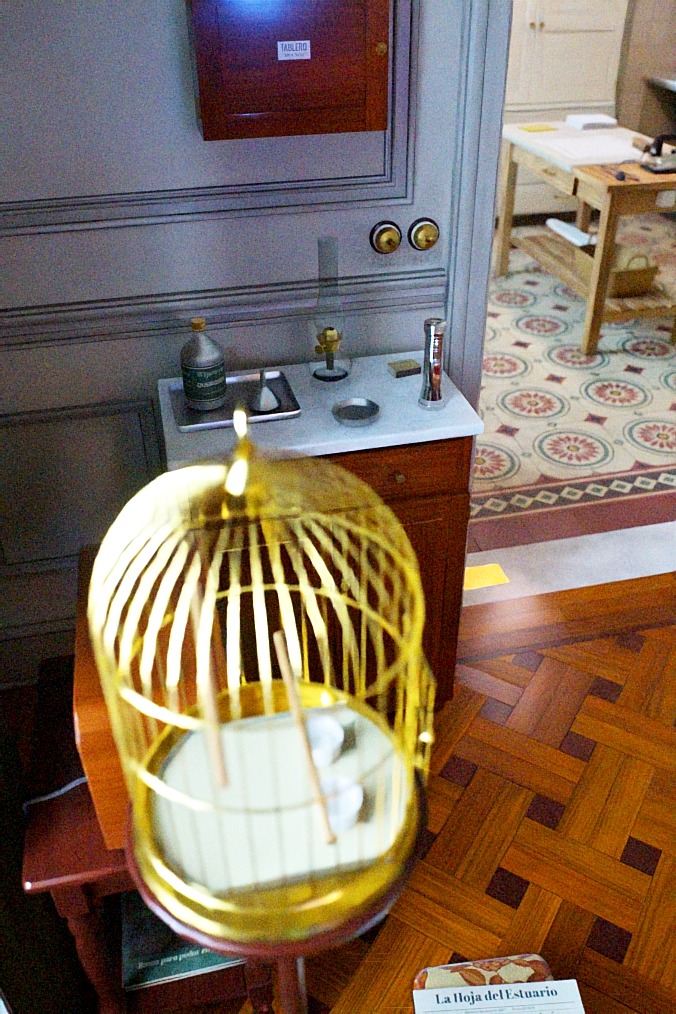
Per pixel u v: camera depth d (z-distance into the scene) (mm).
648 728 2242
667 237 5689
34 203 1728
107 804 1091
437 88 1790
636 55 5915
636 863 1919
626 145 4243
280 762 888
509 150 4671
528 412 3683
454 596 2034
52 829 1188
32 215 1740
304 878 782
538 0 5083
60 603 2298
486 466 3325
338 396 1870
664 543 2904
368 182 1860
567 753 2178
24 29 1566
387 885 786
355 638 2044
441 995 1489
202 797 853
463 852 1950
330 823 718
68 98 1645
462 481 1873
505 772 2132
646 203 3802
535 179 5660
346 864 784
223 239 1864
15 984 1283
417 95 1789
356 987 1702
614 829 1993
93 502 2151
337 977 1719
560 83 5386
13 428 1993
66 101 1647
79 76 1629
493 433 3536
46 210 1735
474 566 2813
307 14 1532
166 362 1990
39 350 1906
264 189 1819
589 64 5360
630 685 2368
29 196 1726
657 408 3702
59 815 1207
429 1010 1468
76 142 1691
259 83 1578
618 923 1804
